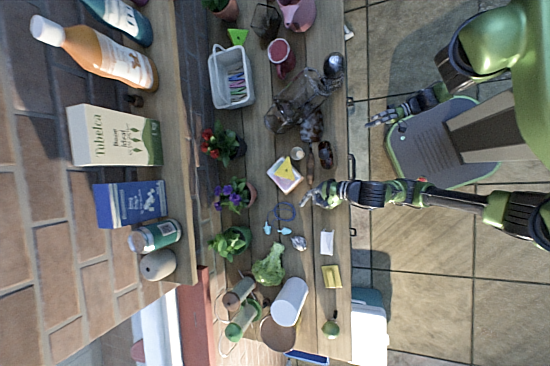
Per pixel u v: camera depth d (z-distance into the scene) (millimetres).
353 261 1787
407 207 1621
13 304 442
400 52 1542
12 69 447
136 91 657
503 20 471
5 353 431
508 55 490
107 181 612
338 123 875
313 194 800
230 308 908
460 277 1555
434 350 1654
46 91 495
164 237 583
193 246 663
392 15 1536
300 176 910
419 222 1604
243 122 1010
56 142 511
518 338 1479
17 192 452
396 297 1706
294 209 966
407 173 1374
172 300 930
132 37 580
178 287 946
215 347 1043
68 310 524
